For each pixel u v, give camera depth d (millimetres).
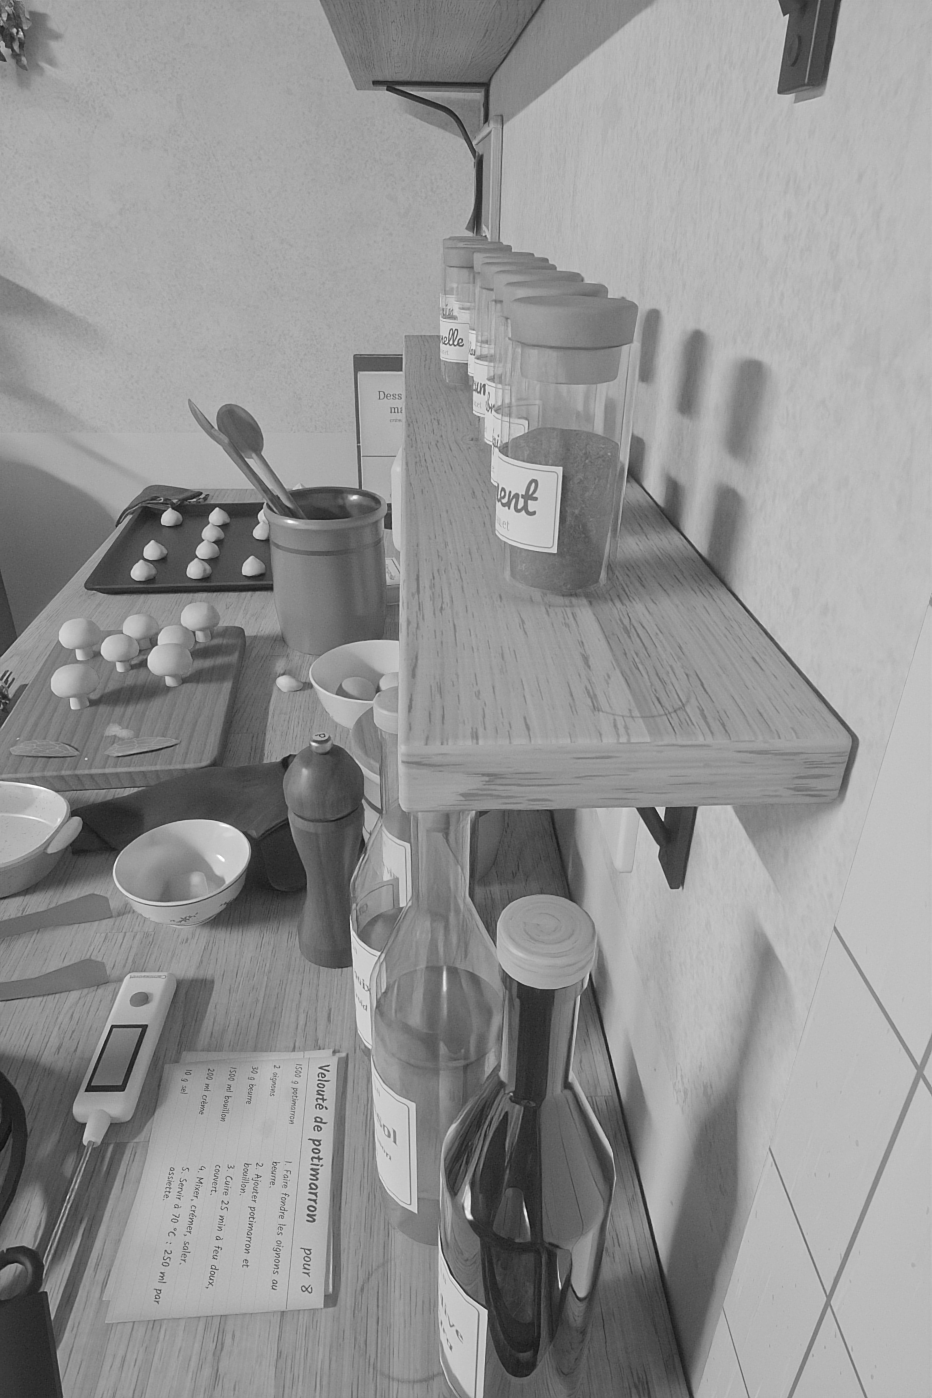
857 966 238
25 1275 450
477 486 463
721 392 355
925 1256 208
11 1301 320
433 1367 417
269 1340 426
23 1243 464
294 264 1544
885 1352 227
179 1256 456
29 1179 495
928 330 213
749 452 327
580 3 623
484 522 410
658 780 250
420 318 1597
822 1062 260
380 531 1044
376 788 671
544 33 783
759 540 319
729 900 354
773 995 312
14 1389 301
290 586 1035
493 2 780
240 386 1637
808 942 284
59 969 601
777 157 298
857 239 246
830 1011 254
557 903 284
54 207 1483
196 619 1027
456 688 268
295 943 655
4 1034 581
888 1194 224
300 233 1521
